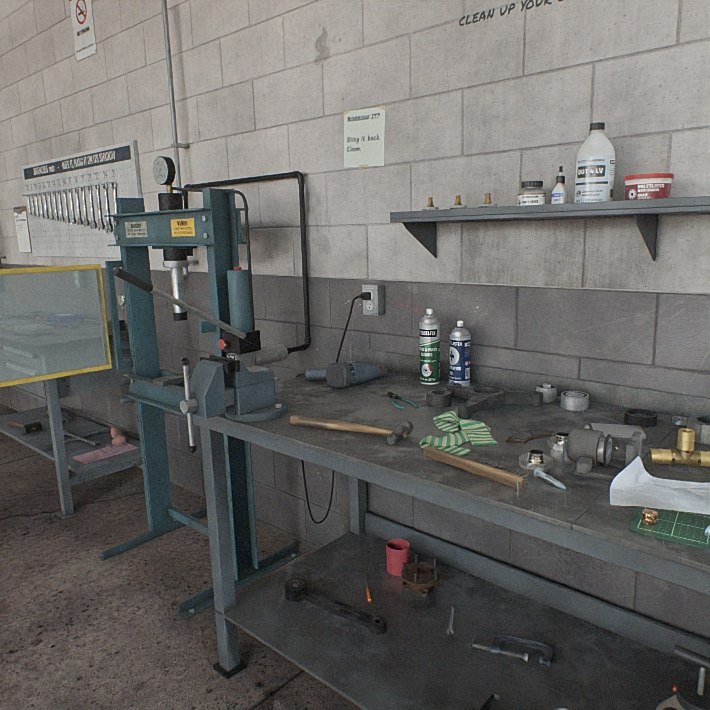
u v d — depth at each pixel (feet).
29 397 15.651
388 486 4.299
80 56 10.992
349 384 6.284
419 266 6.779
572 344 5.755
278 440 5.053
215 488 5.976
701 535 3.179
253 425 5.229
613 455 4.337
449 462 4.216
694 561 2.960
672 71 4.827
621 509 3.514
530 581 6.330
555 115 5.498
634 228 5.211
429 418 5.295
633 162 5.129
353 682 5.249
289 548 8.715
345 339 7.740
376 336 7.381
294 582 6.479
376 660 5.510
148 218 7.801
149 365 8.881
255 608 6.321
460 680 5.240
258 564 8.295
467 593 6.485
